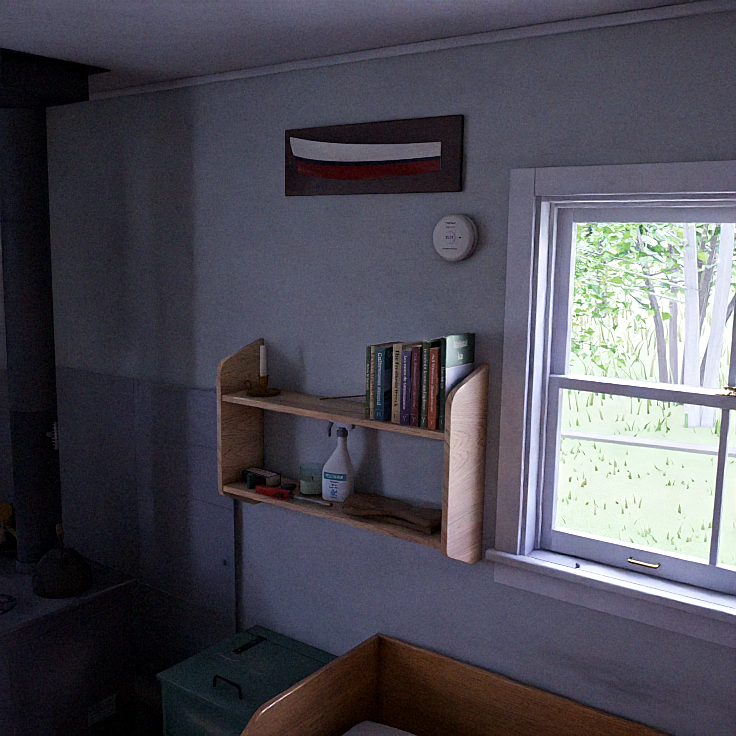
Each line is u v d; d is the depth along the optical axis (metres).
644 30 1.864
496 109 2.104
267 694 2.389
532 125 2.051
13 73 2.406
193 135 2.768
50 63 2.497
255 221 2.643
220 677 2.402
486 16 1.943
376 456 2.459
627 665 2.061
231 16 1.977
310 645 2.687
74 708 2.612
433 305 2.282
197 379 2.891
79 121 3.128
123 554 3.223
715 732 1.946
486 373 2.189
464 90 2.151
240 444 2.640
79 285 3.241
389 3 1.850
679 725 1.997
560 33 1.981
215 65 2.542
